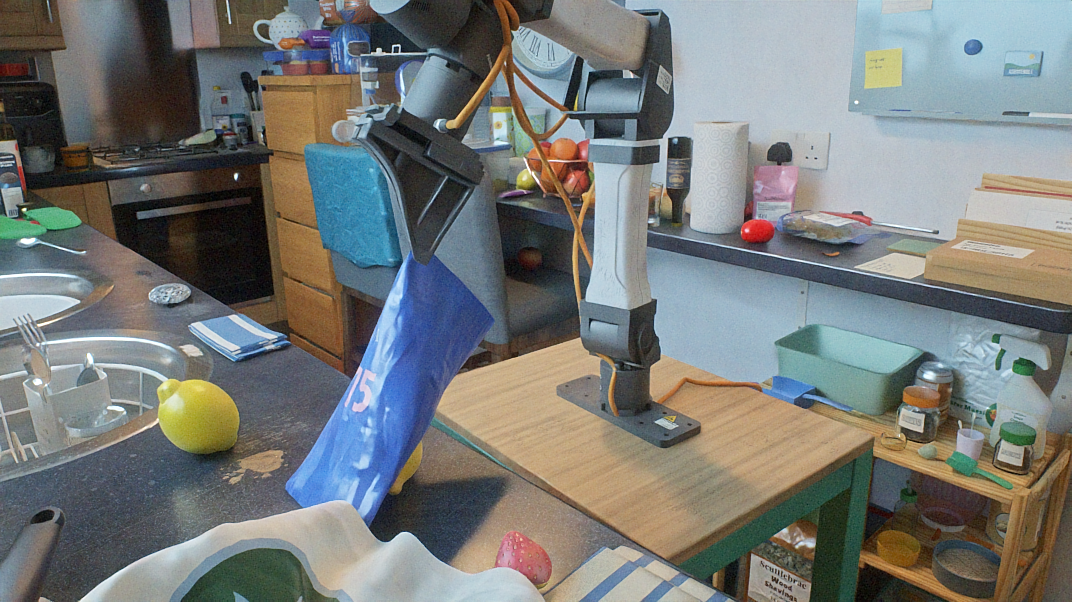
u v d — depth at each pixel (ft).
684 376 3.475
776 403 3.186
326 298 8.623
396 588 1.667
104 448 2.439
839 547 2.971
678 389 3.341
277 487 2.199
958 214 4.978
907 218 5.233
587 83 2.752
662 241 5.430
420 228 2.079
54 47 9.409
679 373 3.509
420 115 1.970
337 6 8.561
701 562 2.345
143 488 2.203
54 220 5.841
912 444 4.658
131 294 4.103
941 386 4.780
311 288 8.897
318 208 7.986
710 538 2.335
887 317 5.487
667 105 2.719
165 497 2.155
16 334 3.513
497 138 7.683
